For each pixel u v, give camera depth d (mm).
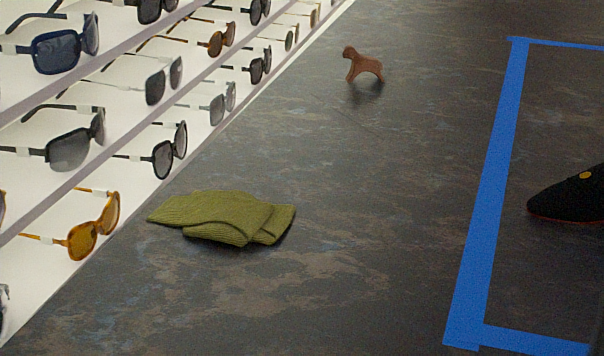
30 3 1066
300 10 2169
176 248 749
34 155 905
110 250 742
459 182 899
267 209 789
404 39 1426
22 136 1024
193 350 613
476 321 659
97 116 973
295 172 908
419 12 1610
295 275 714
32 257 989
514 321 661
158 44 1414
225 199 815
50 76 871
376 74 1199
